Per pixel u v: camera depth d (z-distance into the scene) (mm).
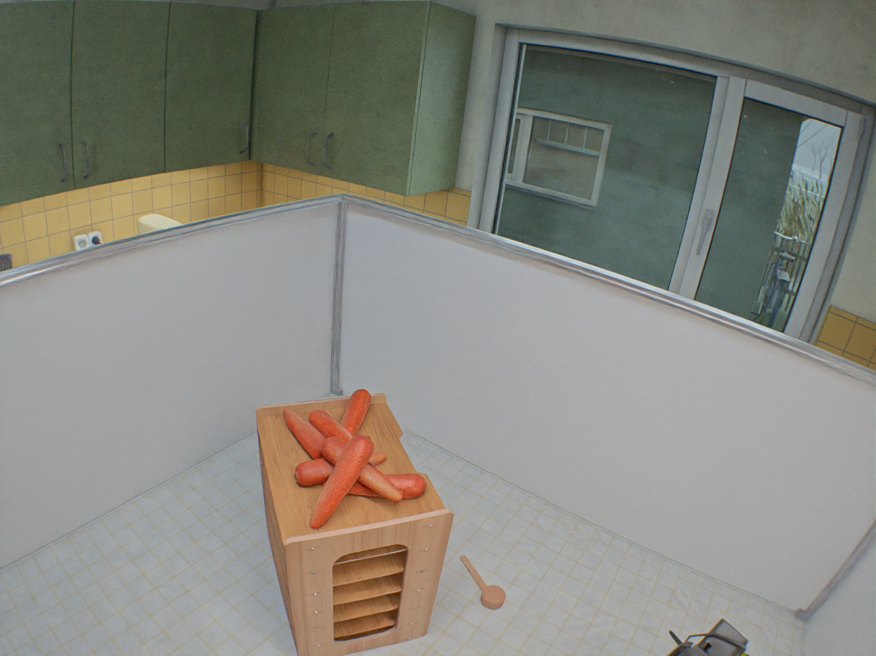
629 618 974
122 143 1696
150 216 2071
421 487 781
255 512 1162
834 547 865
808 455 872
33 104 1342
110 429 1017
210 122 1993
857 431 796
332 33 1795
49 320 829
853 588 772
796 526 916
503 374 1274
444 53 1716
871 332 1310
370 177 1900
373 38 1700
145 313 1016
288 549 667
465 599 1011
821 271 1438
